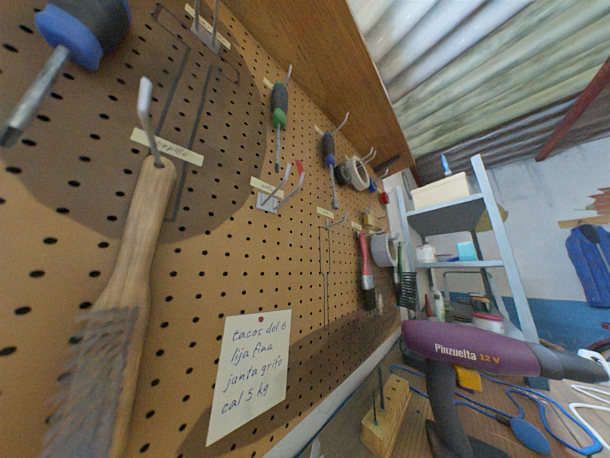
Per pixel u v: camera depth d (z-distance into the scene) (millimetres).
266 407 167
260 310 184
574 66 762
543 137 1171
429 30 705
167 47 155
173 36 161
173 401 117
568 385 313
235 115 203
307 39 264
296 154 283
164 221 133
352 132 461
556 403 266
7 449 71
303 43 269
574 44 690
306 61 295
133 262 102
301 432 217
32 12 97
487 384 325
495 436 220
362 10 671
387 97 358
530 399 282
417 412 265
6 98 86
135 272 102
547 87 850
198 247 150
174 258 134
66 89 103
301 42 268
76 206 100
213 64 192
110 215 110
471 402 281
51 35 90
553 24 650
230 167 187
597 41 656
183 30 170
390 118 411
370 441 209
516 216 1440
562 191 1245
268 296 195
